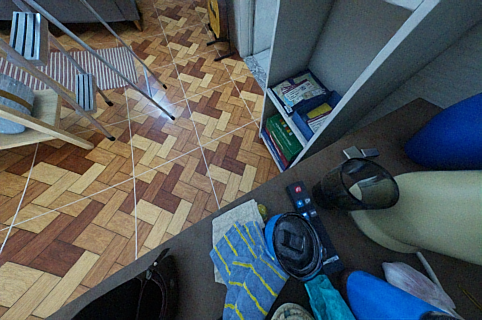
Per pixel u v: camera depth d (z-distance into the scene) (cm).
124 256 78.3
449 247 19.7
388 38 44.1
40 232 86.4
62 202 92.3
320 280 25.4
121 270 27.9
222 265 25.4
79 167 101.6
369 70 28.2
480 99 27.3
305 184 33.0
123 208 88.7
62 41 158.0
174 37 167.6
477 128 26.3
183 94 129.6
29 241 85.0
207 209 85.8
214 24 137.1
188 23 179.0
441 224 19.2
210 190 90.7
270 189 32.8
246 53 147.9
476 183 18.1
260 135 102.6
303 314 19.5
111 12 154.1
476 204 17.6
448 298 22.4
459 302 25.4
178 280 26.6
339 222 29.4
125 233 82.8
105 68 143.9
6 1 141.6
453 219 18.6
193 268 27.2
